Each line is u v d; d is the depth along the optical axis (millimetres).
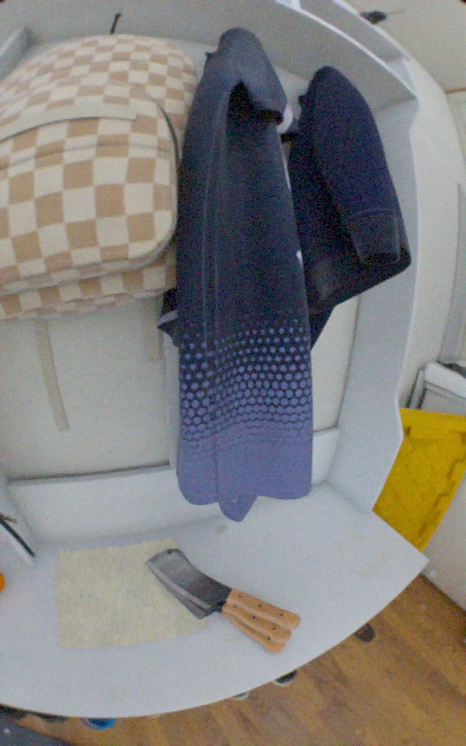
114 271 162
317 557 411
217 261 180
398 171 324
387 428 466
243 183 186
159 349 369
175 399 388
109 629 234
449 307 756
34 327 287
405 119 244
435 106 409
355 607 290
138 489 413
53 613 226
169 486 438
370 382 504
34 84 61
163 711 118
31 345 293
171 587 317
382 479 474
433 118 428
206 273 178
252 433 263
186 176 148
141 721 193
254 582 362
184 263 172
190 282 177
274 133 168
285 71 232
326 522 500
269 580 366
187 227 162
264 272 214
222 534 471
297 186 288
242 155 176
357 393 541
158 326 324
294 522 506
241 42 110
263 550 434
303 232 302
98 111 77
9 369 285
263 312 226
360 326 514
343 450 588
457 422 539
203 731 192
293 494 268
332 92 189
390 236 208
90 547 386
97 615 252
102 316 327
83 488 367
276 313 222
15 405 304
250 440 265
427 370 708
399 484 632
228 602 293
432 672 232
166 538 443
